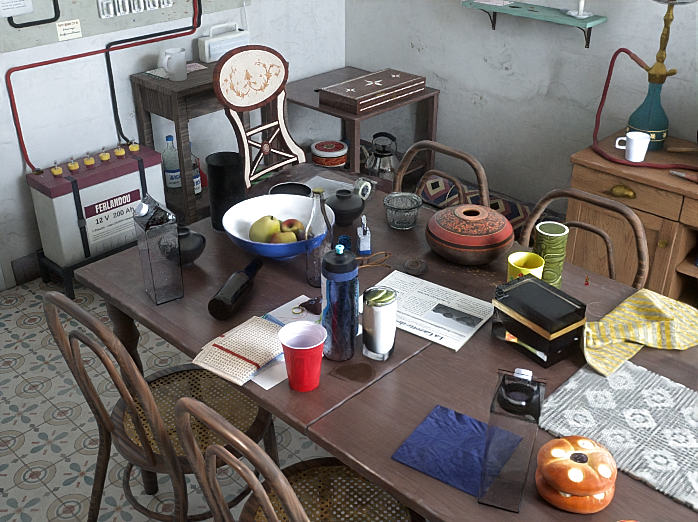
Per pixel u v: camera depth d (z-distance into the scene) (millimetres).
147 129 3523
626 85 3311
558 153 3655
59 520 2256
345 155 4146
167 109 3339
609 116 3414
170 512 2284
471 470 1376
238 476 2410
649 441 1439
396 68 4152
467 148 4014
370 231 2174
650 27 3155
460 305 1837
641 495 1330
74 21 3157
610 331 1720
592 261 3167
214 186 2098
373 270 1987
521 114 3719
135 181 3333
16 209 3269
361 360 1657
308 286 1918
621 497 1326
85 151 3410
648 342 1700
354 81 3852
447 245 1966
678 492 1326
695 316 1800
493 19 3634
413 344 1708
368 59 4266
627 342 1711
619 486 1347
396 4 4001
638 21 3180
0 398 2728
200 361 1647
